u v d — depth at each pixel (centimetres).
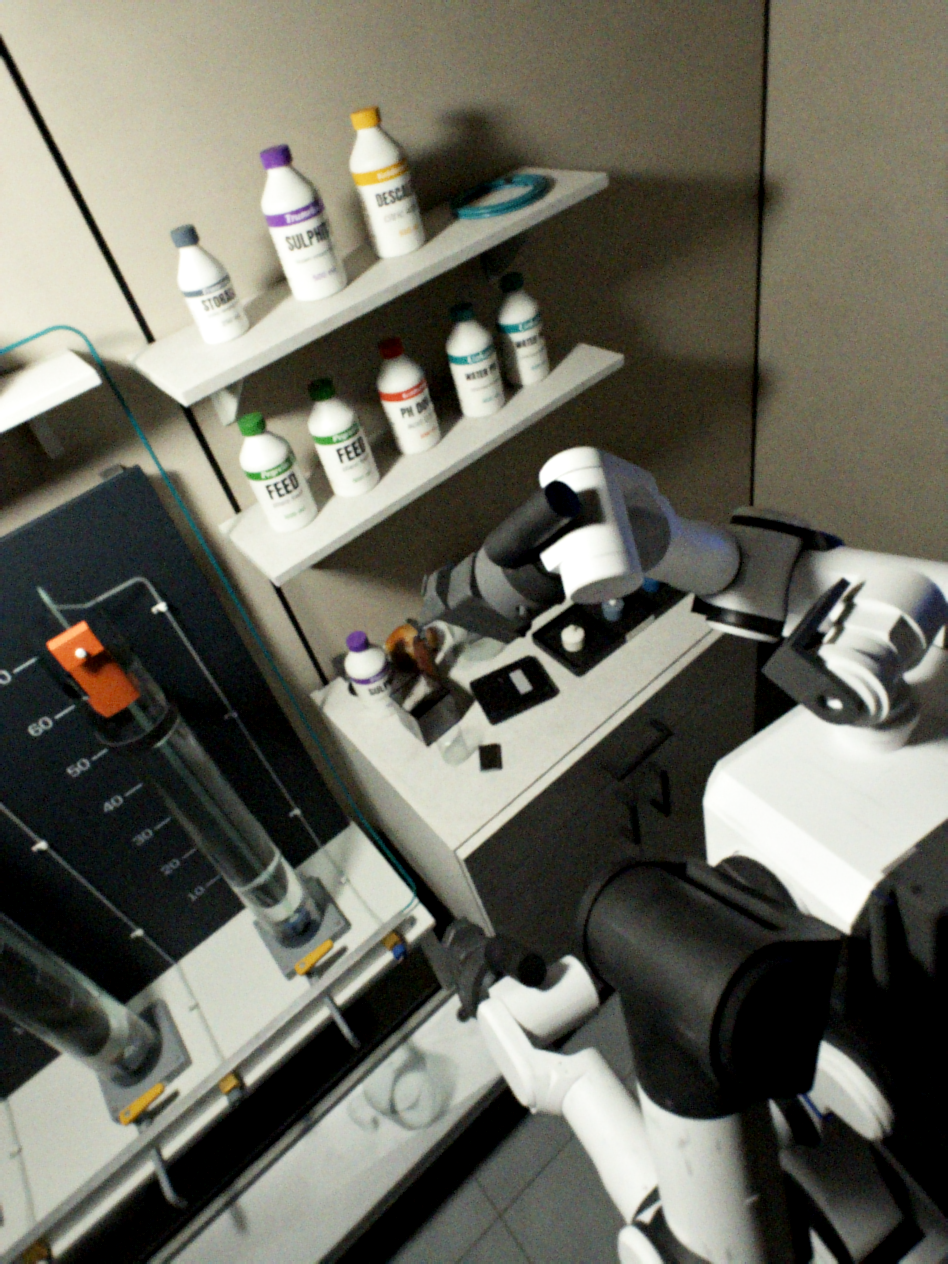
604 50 126.0
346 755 152.3
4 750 109.9
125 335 100.5
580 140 130.6
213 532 120.1
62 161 88.9
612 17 124.3
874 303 158.0
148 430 107.5
